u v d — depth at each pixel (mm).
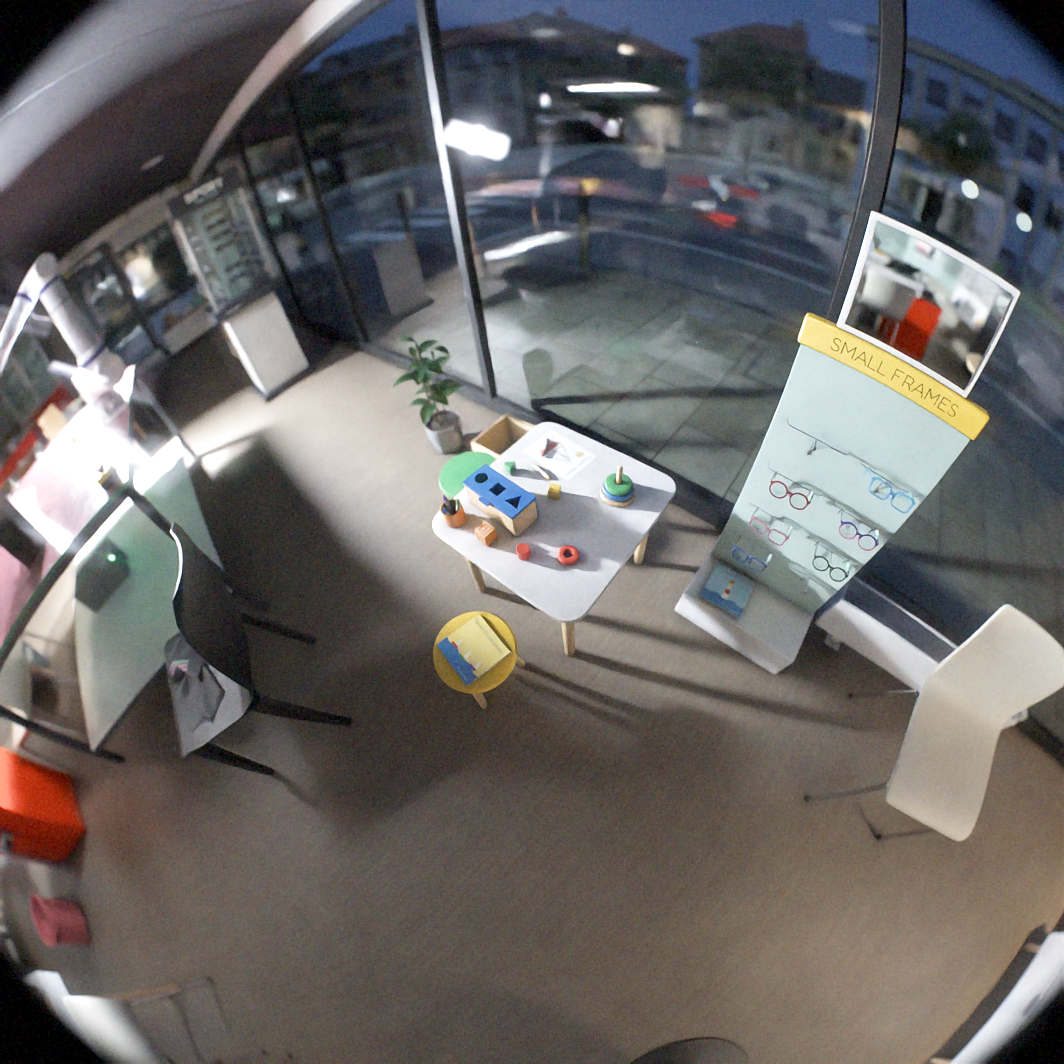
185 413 2815
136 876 702
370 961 726
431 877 938
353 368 2736
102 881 597
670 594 1493
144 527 1632
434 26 658
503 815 1066
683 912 823
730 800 1027
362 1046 472
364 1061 422
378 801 1090
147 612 1295
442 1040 541
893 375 588
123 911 545
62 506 820
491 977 720
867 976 479
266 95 1198
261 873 876
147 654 1168
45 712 1077
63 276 2068
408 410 2312
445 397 1774
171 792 1006
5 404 1958
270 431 2373
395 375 2588
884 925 598
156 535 1583
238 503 1977
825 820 918
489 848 1001
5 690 567
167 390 3300
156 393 3345
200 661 932
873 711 1107
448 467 1582
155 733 1158
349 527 1799
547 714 1262
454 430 1930
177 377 3471
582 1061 487
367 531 1776
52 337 2347
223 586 935
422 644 1437
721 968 671
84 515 759
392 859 969
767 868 864
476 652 1112
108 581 1321
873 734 1057
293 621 1512
